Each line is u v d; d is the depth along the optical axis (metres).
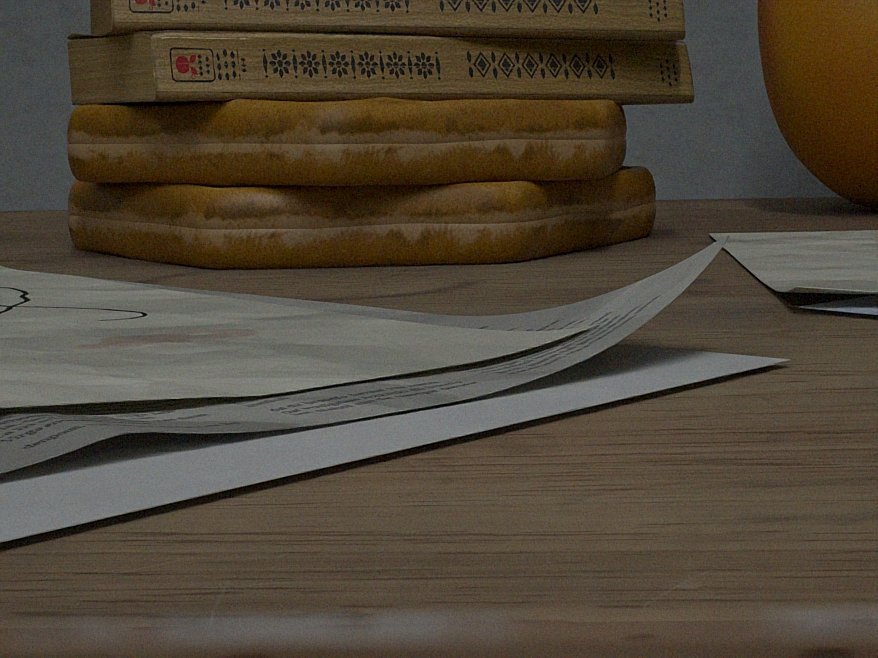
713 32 0.846
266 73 0.583
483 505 0.257
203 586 0.219
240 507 0.259
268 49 0.585
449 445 0.299
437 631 0.206
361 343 0.390
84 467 0.280
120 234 0.618
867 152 0.718
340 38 0.595
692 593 0.212
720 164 0.850
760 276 0.521
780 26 0.726
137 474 0.274
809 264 0.550
